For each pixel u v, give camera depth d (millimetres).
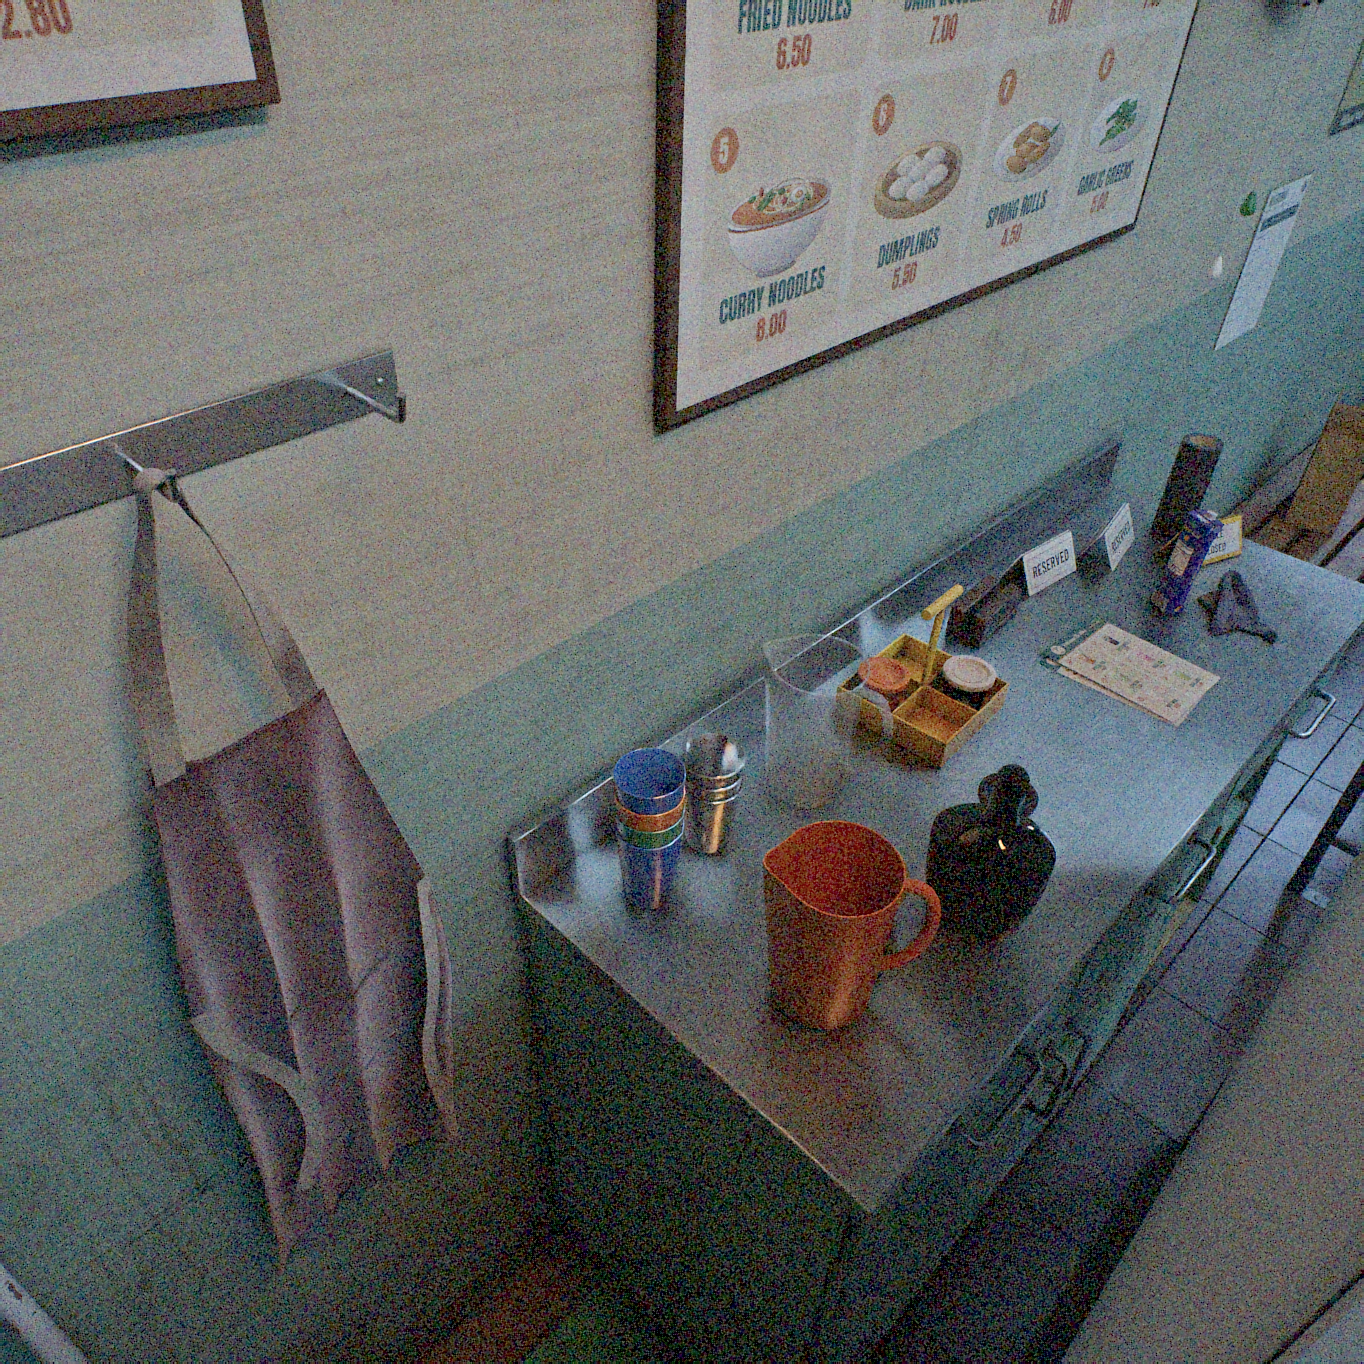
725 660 1308
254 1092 993
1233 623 1623
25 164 555
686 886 1208
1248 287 2069
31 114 532
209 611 758
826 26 901
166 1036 923
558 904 1184
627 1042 1186
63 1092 868
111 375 635
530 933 1252
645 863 1119
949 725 1430
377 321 746
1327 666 1565
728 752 1217
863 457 1319
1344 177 2196
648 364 964
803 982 1023
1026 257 1342
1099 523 1868
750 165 913
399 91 680
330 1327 1376
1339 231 2354
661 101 827
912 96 1028
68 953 808
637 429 994
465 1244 1552
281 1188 1088
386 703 926
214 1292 1153
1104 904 1202
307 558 797
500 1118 1446
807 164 965
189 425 679
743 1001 1092
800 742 1402
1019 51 1121
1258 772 1990
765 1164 1068
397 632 897
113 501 671
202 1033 870
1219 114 1604
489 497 900
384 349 760
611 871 1223
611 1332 1666
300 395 726
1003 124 1164
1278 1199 296
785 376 1093
